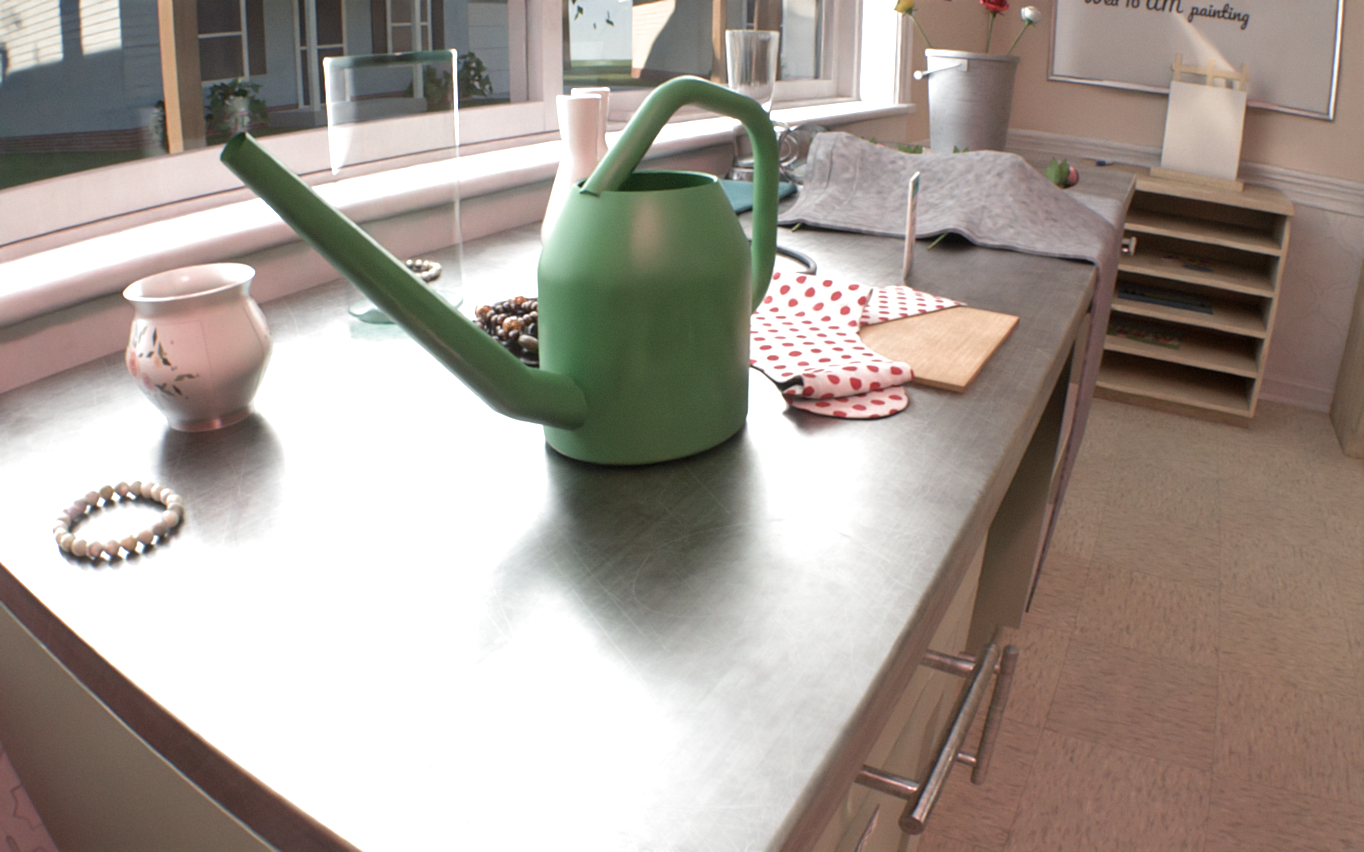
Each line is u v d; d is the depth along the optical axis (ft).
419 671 0.927
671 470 1.383
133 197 2.282
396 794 0.758
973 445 1.465
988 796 4.171
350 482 1.331
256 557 1.123
